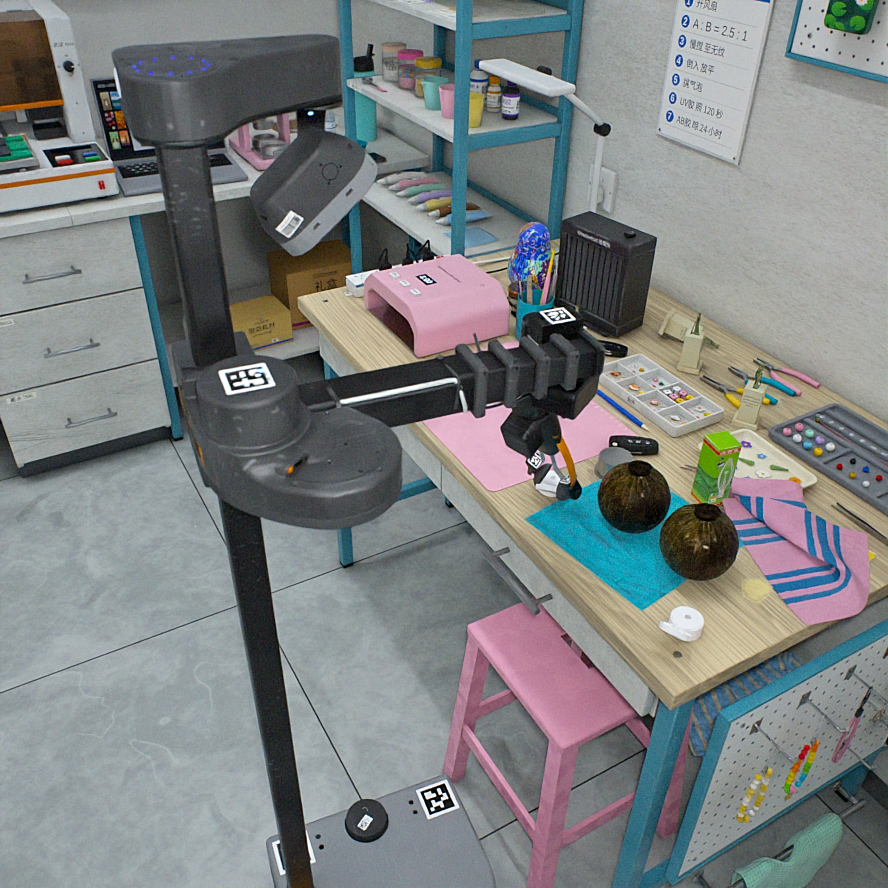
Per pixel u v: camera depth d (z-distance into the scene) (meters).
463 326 1.596
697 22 1.547
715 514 1.078
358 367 1.582
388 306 1.741
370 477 0.723
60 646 1.996
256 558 0.938
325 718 1.847
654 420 1.421
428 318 1.560
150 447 2.628
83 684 1.910
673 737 1.094
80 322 2.291
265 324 2.697
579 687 1.371
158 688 1.904
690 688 0.993
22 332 2.229
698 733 1.583
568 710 1.335
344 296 1.788
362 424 0.789
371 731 1.823
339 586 2.165
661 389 1.482
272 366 0.741
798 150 1.446
